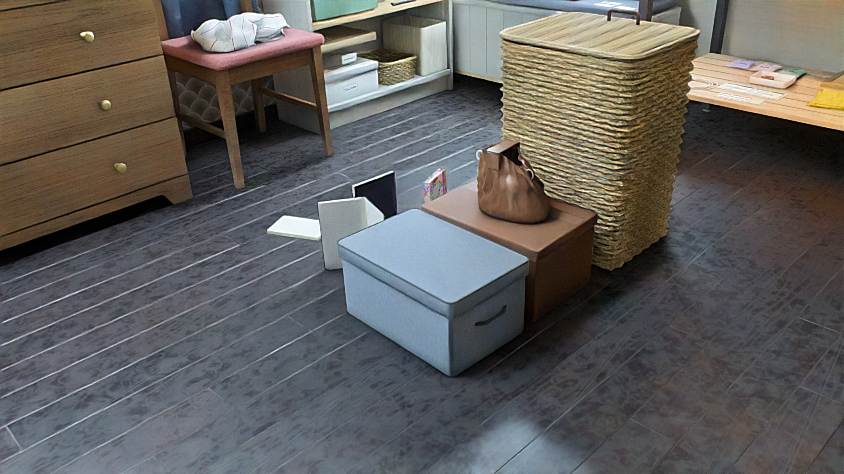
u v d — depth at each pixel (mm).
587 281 1954
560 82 1881
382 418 1529
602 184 1918
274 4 2932
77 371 1704
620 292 1917
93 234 2314
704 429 1468
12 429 1539
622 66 1739
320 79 2677
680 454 1412
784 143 2778
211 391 1624
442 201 1962
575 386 1597
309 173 2684
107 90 2200
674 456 1408
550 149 1990
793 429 1460
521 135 2049
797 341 1708
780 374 1608
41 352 1775
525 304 1809
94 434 1517
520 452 1431
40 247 2250
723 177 2526
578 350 1708
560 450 1432
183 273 2082
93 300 1972
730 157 2678
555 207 1907
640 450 1425
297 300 1937
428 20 3446
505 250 1715
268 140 3001
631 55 1722
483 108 3261
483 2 3243
